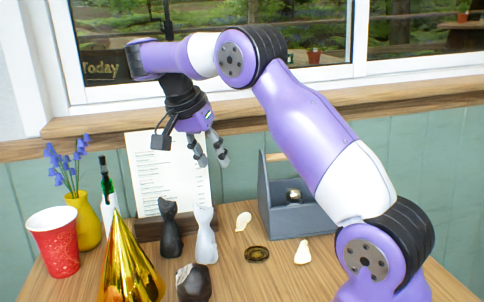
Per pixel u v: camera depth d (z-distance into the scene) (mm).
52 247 642
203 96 627
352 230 347
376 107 969
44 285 659
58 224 696
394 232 326
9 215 847
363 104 959
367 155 353
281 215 731
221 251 725
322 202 363
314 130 355
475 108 1043
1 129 791
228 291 621
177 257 708
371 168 347
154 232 761
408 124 1010
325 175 351
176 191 772
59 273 666
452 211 1145
